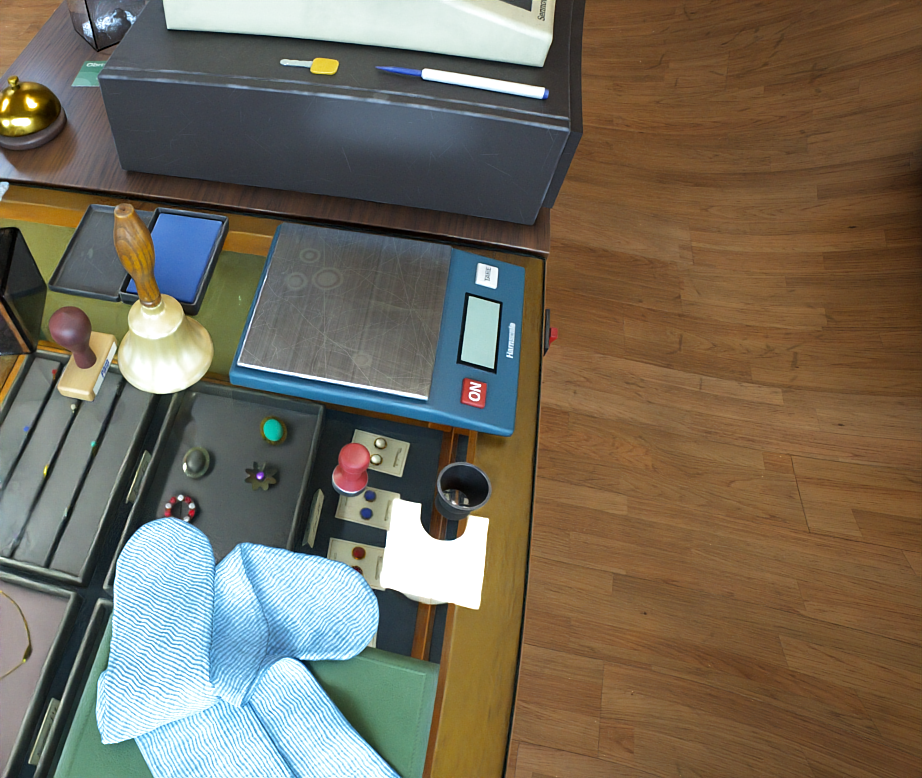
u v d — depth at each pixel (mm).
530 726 1188
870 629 1228
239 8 548
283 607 431
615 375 1535
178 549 457
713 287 1637
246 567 447
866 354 1503
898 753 1148
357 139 548
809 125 1871
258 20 554
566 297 1659
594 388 1523
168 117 582
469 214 583
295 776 377
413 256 535
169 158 624
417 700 398
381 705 399
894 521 1319
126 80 558
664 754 1140
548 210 587
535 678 1229
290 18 544
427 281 521
